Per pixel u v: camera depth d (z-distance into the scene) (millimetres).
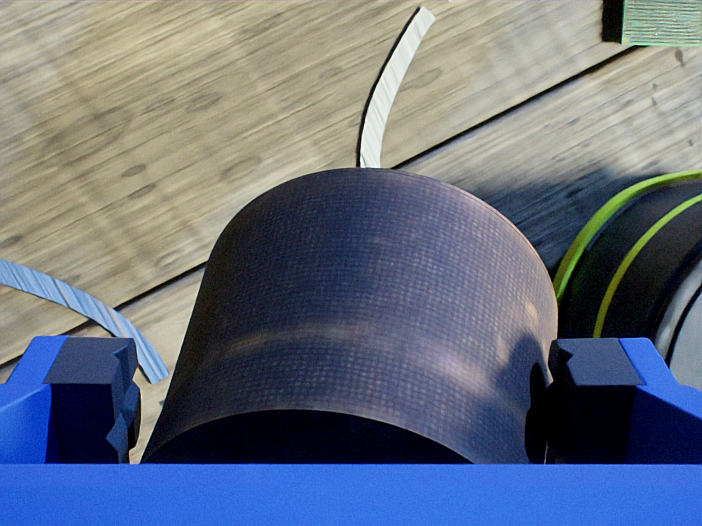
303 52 326
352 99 333
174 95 317
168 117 318
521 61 347
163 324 331
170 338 333
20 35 301
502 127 350
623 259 335
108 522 93
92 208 317
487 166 352
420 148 344
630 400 137
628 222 347
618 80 359
